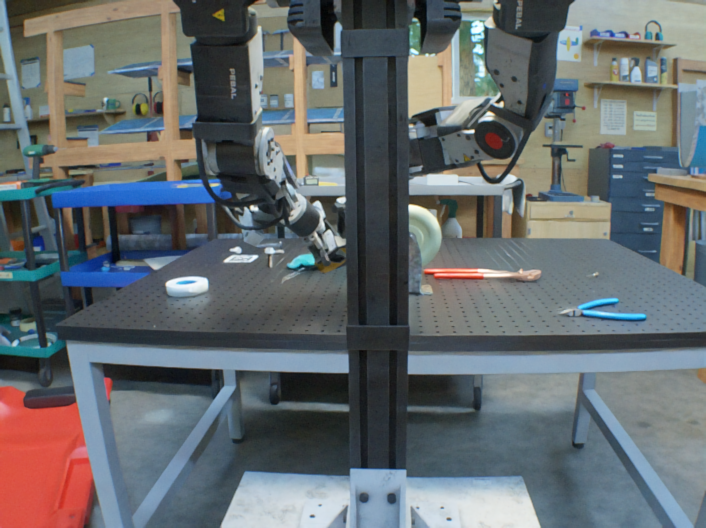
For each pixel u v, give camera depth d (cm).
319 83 417.3
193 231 456.8
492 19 52.9
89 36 429.3
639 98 395.6
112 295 103.6
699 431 169.1
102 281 201.0
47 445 157.3
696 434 167.5
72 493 134.7
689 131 212.7
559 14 47.1
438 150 73.7
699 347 77.0
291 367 83.6
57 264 219.9
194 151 238.2
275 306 95.5
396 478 55.5
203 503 145.0
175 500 145.8
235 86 54.5
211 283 112.2
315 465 165.3
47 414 182.5
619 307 89.3
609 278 109.4
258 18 411.9
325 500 74.8
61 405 189.1
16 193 196.2
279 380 207.2
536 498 143.5
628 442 130.1
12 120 452.8
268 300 99.0
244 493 77.9
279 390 207.0
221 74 53.9
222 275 119.3
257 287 108.4
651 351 77.9
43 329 209.8
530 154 415.0
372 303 52.1
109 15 228.4
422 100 225.5
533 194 421.5
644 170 361.2
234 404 174.8
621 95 396.9
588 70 395.8
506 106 59.0
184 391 218.1
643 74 391.1
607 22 385.7
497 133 61.6
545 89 57.1
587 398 157.5
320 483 80.6
